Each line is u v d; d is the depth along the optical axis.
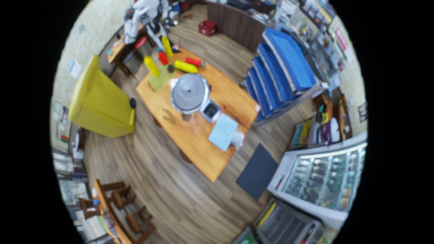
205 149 0.775
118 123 1.122
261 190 1.307
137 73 1.862
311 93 0.466
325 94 1.144
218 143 0.770
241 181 1.360
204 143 0.785
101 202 0.601
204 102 0.849
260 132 1.508
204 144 0.784
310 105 1.596
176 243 1.107
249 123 0.809
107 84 0.886
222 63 1.805
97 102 0.693
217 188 1.352
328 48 0.565
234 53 1.868
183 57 0.981
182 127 0.816
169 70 0.864
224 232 1.170
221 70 1.767
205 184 1.370
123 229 0.587
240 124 0.810
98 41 0.888
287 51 0.626
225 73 1.750
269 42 0.638
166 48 0.871
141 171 1.410
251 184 1.341
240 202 1.287
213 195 1.330
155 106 0.865
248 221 1.196
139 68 1.884
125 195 1.204
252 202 1.274
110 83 0.953
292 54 0.622
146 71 1.850
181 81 0.905
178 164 1.439
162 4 0.661
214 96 0.867
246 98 0.857
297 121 1.524
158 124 1.119
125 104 1.361
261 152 1.439
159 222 1.208
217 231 1.180
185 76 0.920
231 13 1.407
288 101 0.706
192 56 0.979
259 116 1.194
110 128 1.109
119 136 1.549
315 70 1.098
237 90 0.875
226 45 1.928
